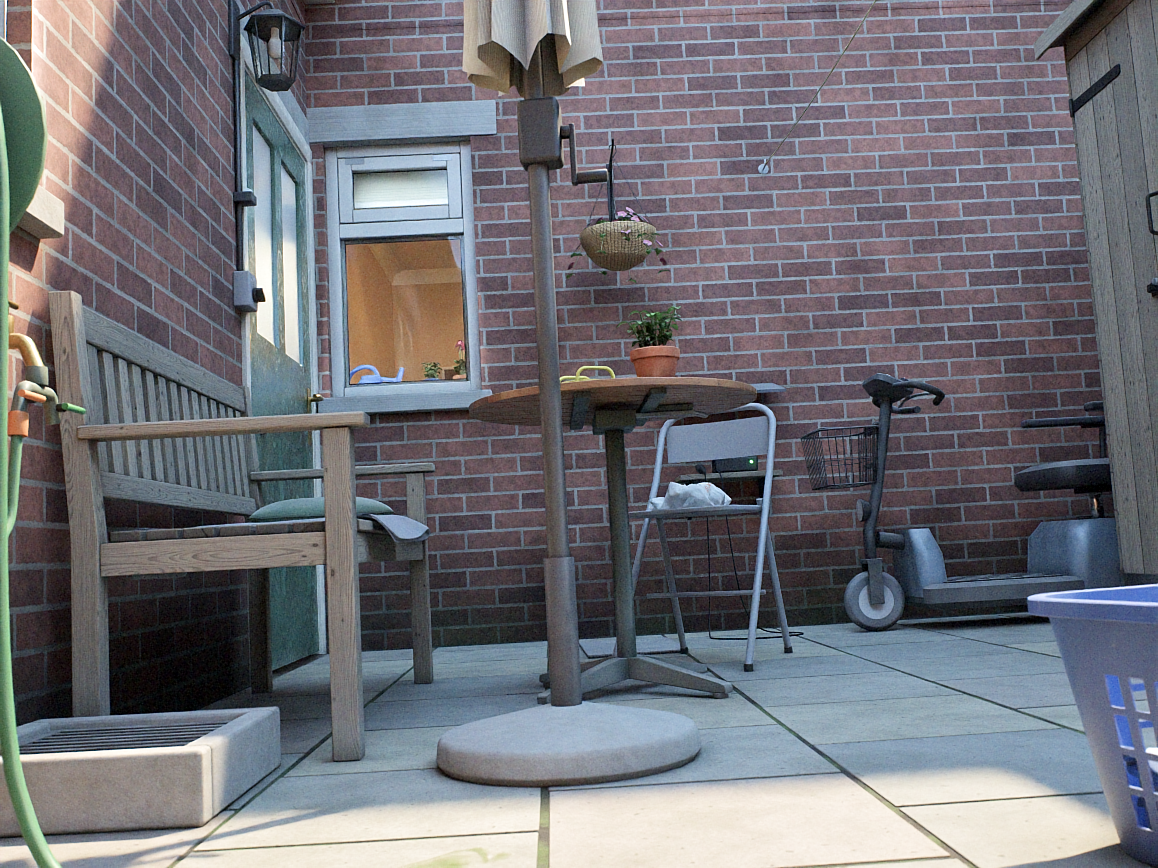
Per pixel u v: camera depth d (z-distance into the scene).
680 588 4.297
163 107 2.706
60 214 1.983
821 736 1.886
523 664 3.409
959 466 4.378
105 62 2.343
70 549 2.054
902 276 4.455
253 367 3.438
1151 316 3.145
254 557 1.935
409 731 2.195
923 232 4.478
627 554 2.634
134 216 2.474
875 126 4.521
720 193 4.472
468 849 1.280
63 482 2.040
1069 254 4.484
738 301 4.426
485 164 4.459
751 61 4.537
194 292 2.883
